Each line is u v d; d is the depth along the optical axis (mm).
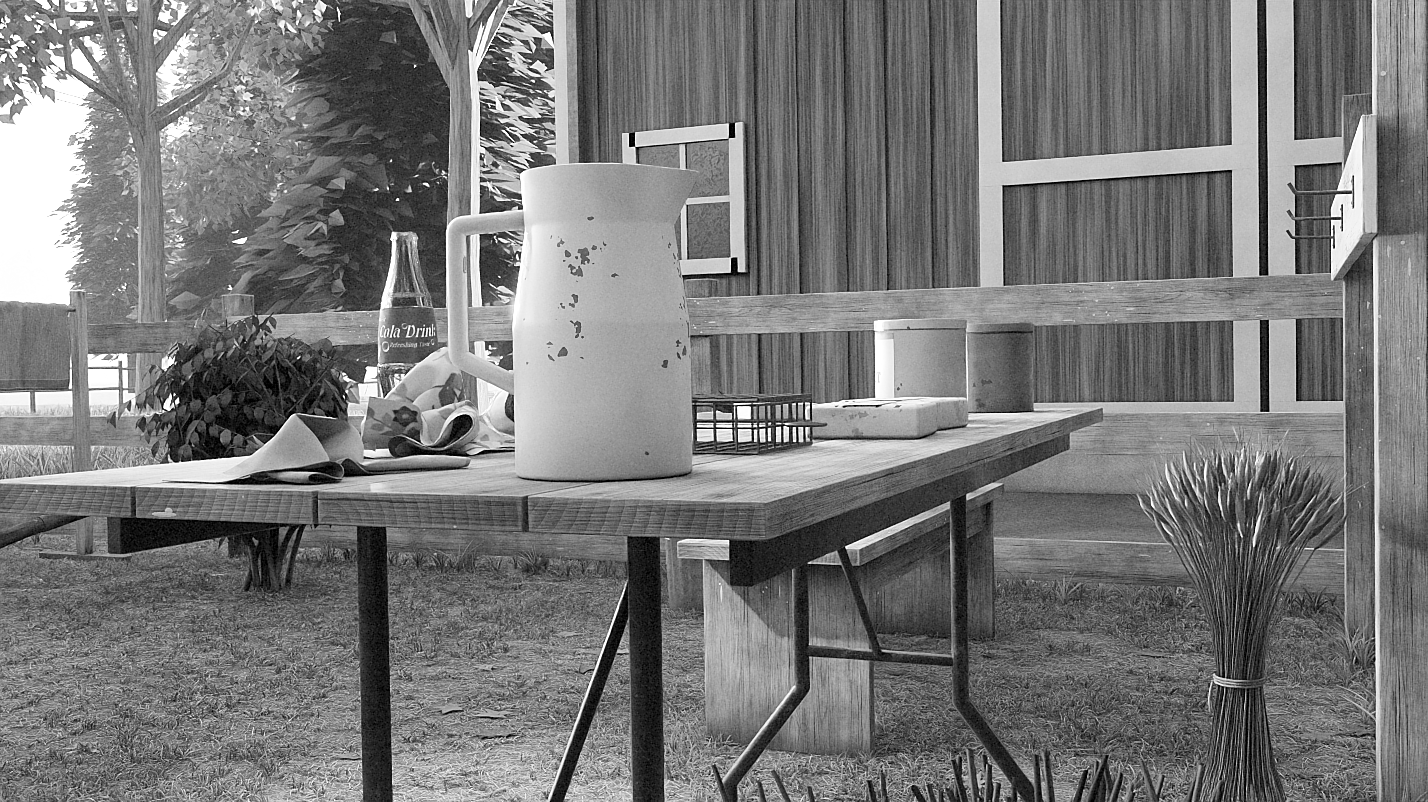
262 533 4894
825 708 2789
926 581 3985
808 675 2084
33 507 953
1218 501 2103
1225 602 2193
